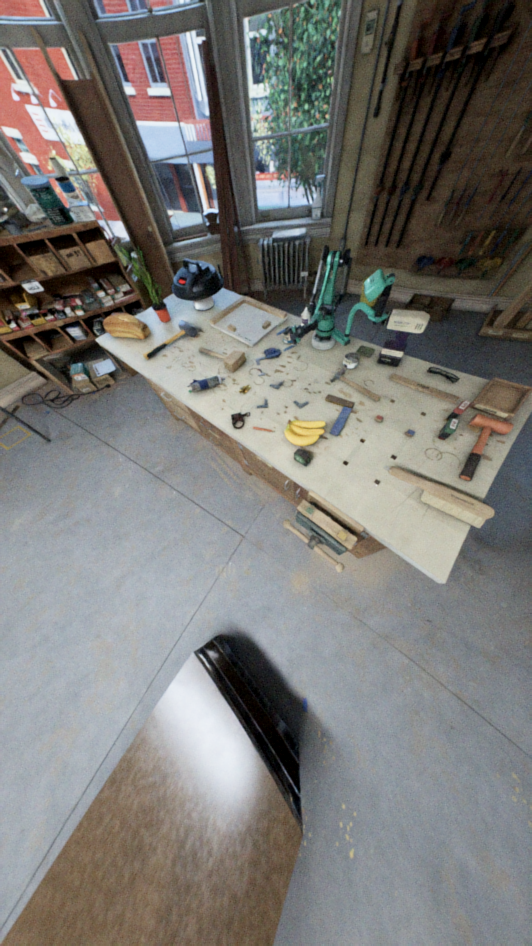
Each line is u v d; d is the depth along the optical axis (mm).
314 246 3031
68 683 1473
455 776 1199
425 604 1468
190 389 1368
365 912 1098
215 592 1597
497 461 978
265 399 1265
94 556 1802
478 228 2363
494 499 1734
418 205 2432
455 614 1439
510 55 1925
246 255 3177
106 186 2381
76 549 1844
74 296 2383
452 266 2507
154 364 1512
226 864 874
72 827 1257
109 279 2367
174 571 1688
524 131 2032
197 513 1884
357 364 1310
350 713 1288
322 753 1241
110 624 1579
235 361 1364
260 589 1578
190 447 2217
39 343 2420
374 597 1502
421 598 1483
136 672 1451
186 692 1043
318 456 1065
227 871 869
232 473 2034
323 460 1052
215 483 2002
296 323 1586
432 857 1130
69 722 1401
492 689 1304
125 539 1840
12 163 1875
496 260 2397
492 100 2017
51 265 2030
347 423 1140
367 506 932
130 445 2297
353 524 905
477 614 1435
